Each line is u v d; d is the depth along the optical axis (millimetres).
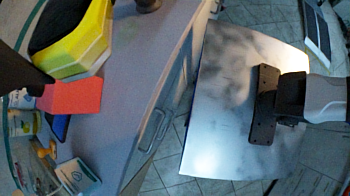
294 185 670
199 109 279
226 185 1052
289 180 766
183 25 244
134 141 241
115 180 235
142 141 356
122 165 236
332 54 1017
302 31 1078
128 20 252
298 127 260
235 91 276
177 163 1092
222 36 285
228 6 1147
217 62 282
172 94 513
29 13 103
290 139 260
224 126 274
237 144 270
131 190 586
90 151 241
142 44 247
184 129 1105
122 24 253
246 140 269
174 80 431
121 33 251
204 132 276
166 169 1094
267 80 263
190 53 490
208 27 288
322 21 945
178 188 1077
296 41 1081
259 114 261
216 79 280
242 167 266
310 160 640
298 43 1077
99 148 240
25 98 170
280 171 256
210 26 288
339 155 338
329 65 998
